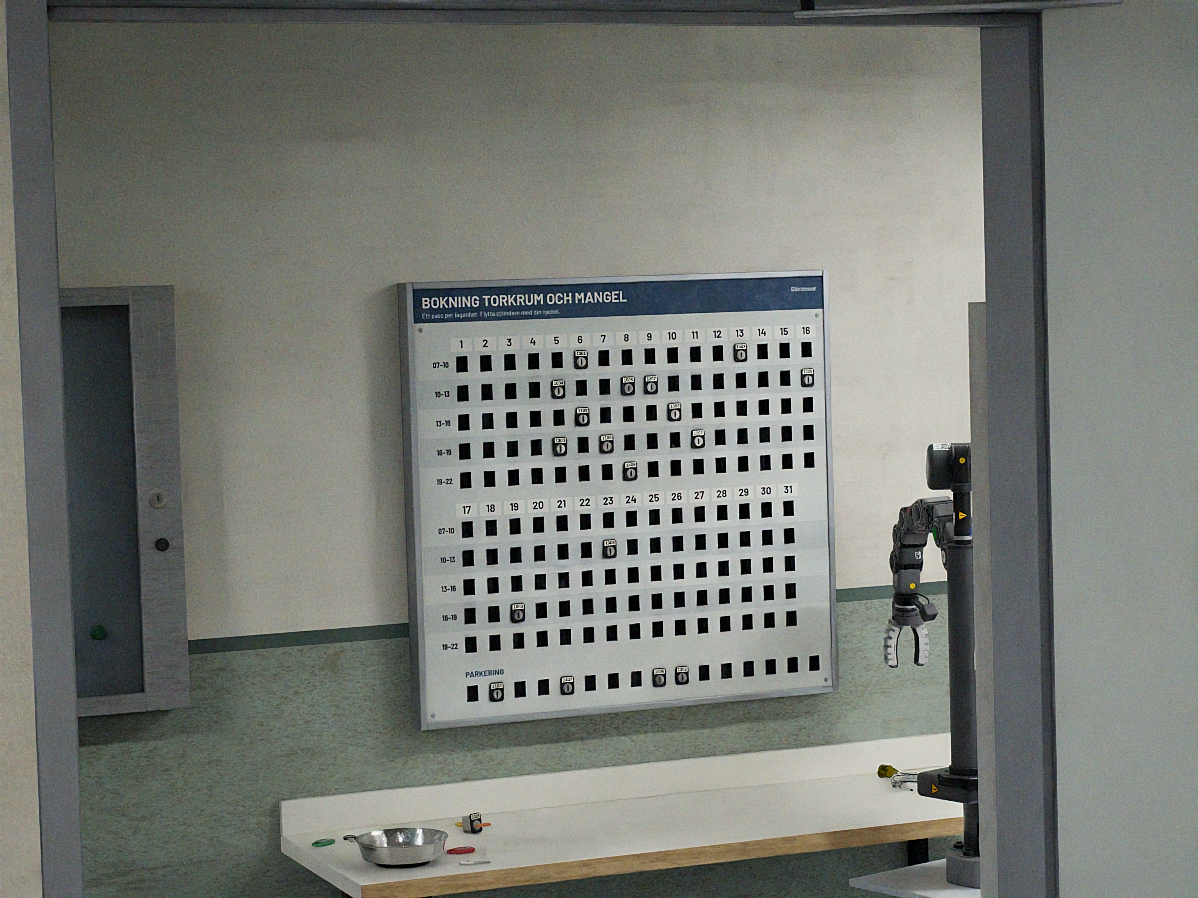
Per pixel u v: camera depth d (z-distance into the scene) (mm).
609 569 5085
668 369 5065
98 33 4697
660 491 5070
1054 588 2558
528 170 4995
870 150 5247
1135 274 2420
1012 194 2670
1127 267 2430
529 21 2424
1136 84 2404
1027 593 2682
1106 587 2484
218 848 4839
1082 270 2491
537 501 4982
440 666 4928
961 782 4535
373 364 4903
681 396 5077
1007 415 2699
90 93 4696
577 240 5036
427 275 4933
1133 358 2429
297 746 4884
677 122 5098
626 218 5069
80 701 4681
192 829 4820
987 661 3062
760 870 5231
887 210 5267
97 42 4697
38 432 2232
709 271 5136
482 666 4958
